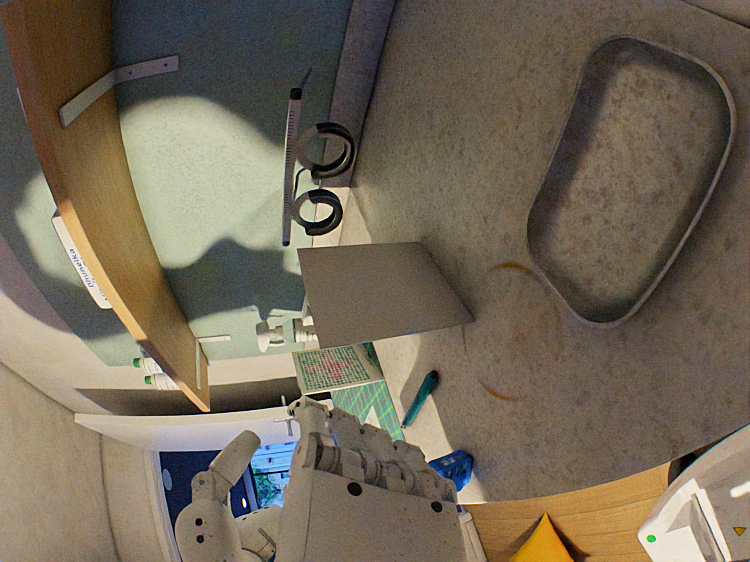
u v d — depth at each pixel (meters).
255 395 1.347
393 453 0.134
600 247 0.137
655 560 0.232
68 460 0.821
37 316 0.496
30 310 0.467
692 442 0.071
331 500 0.081
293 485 0.088
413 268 0.300
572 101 0.118
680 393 0.086
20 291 0.407
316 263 0.281
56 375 0.741
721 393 0.062
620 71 0.094
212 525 0.072
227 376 1.102
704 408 0.070
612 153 0.118
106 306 0.394
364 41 0.351
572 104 0.119
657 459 0.090
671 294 0.097
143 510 1.099
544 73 0.148
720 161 0.052
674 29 0.053
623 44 0.078
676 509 0.264
